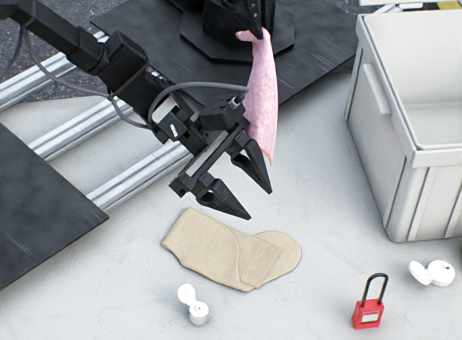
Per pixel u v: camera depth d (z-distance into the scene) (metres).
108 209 1.496
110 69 1.271
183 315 1.382
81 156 1.582
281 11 1.807
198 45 1.723
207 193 1.344
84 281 1.411
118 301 1.391
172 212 1.513
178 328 1.366
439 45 1.617
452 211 1.461
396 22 1.565
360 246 1.491
